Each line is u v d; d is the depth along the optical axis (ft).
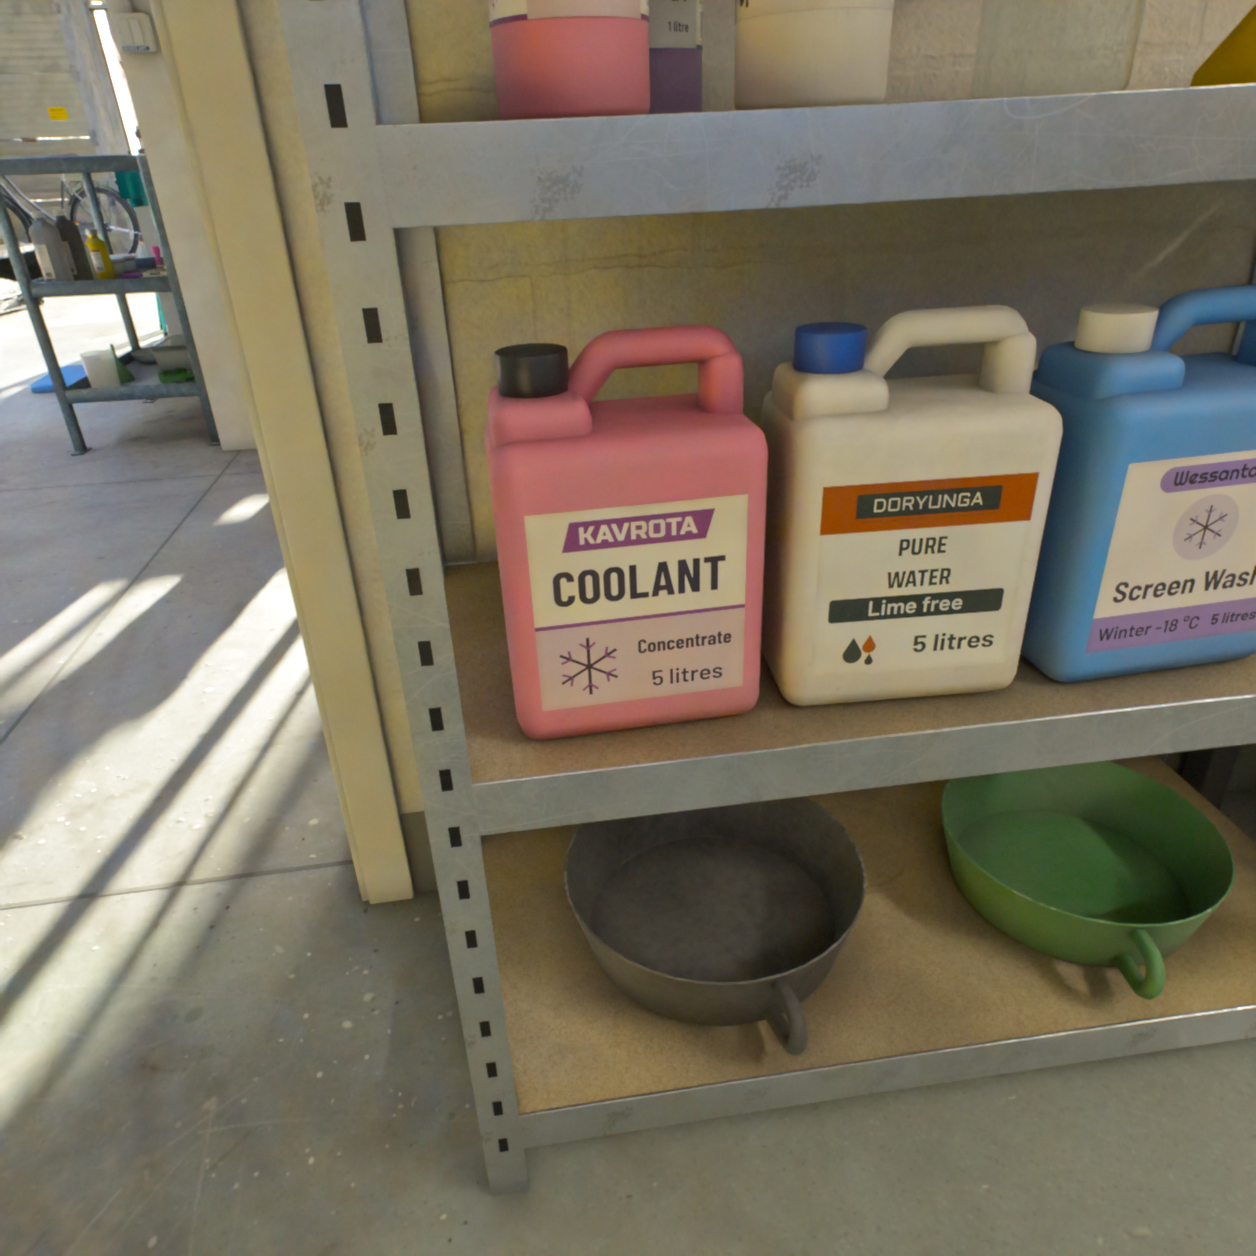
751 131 1.520
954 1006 2.866
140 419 11.330
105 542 7.634
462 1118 2.947
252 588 6.692
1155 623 2.245
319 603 3.152
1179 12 2.720
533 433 1.878
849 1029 2.806
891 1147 2.810
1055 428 1.968
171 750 4.871
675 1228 2.626
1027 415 1.957
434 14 2.467
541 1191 2.733
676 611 2.051
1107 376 2.007
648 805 2.145
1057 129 1.586
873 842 3.541
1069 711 2.220
